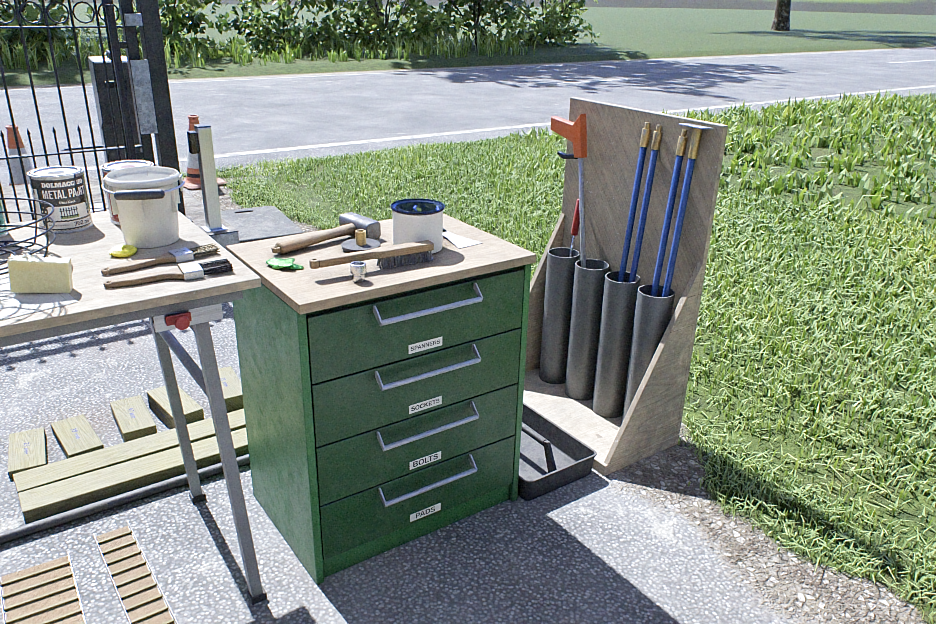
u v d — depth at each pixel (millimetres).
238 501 1622
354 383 1658
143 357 2853
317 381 1601
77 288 1332
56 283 1298
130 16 3399
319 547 1762
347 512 1775
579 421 2438
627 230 2294
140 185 1467
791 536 2003
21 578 1783
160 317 1342
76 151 3508
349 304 1600
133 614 1697
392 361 1697
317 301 1517
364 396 1686
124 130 3573
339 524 1773
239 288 1385
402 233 1765
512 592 1794
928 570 1897
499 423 1968
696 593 1805
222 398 1516
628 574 1858
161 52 3521
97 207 4041
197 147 3561
